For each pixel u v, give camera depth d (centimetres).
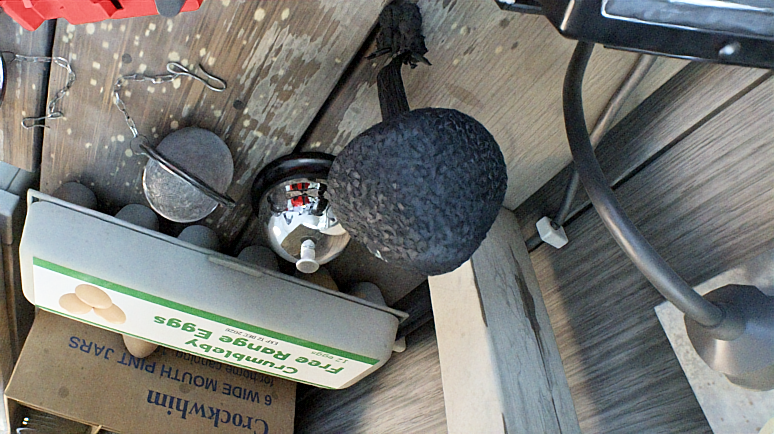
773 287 14.2
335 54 23.2
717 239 19.5
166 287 29.8
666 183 22.9
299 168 28.3
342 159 14.3
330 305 33.8
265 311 31.7
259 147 28.6
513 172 27.9
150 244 30.6
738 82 20.6
